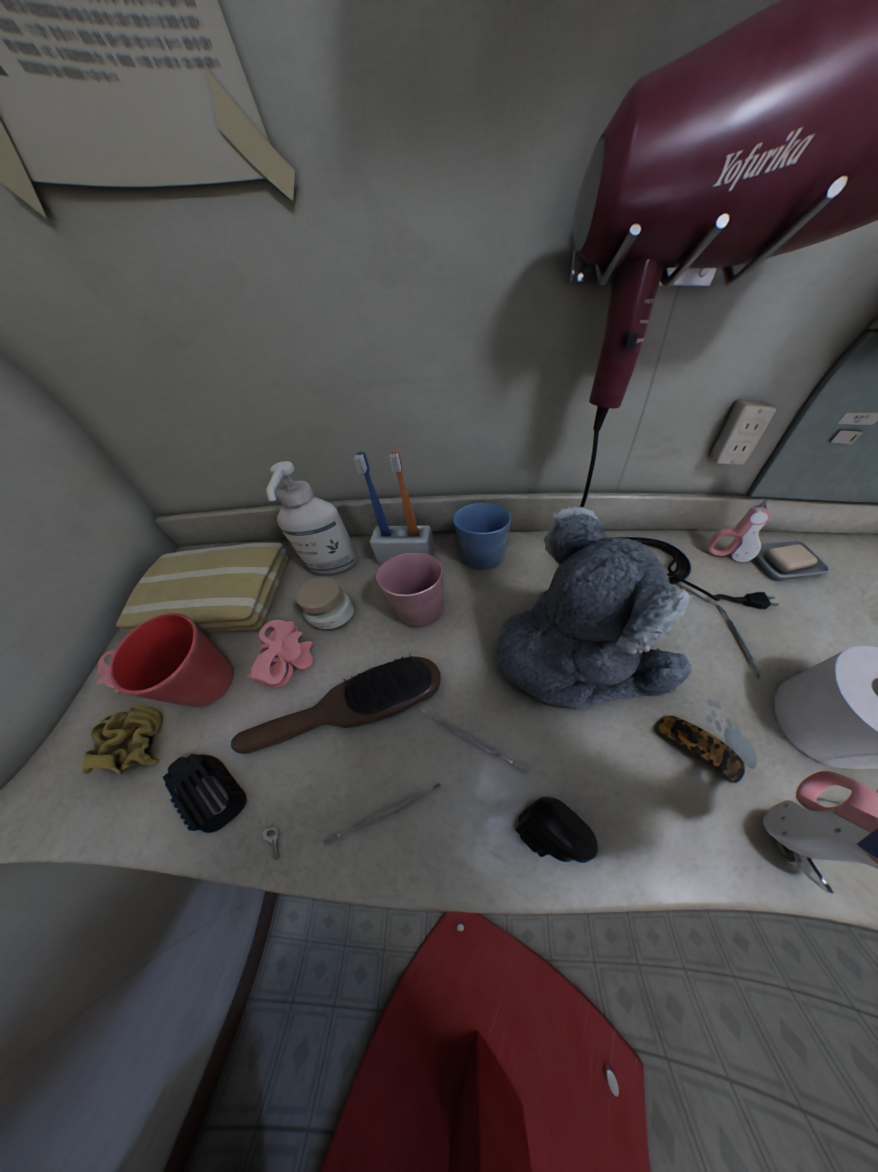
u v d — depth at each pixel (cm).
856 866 21.7
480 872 24.2
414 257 24.6
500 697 35.2
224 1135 53.8
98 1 17.9
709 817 25.1
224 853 25.4
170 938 45.9
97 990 38.4
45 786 29.3
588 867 23.7
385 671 36.0
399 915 69.6
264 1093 54.9
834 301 25.2
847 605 38.9
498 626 41.4
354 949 64.7
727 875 21.9
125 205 22.0
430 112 18.6
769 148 15.4
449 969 61.0
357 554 52.1
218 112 18.9
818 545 47.4
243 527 53.4
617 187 16.1
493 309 28.6
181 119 19.3
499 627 41.3
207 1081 54.0
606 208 16.8
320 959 63.7
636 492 47.5
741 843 23.3
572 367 33.3
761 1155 50.9
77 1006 37.1
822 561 42.9
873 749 21.9
